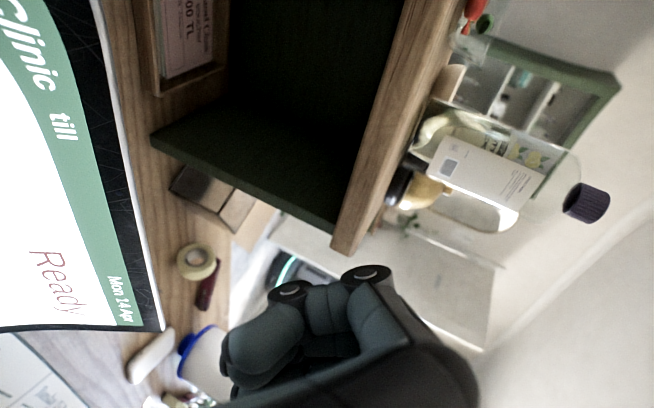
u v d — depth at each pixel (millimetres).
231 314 3301
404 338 73
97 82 118
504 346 3901
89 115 126
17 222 157
